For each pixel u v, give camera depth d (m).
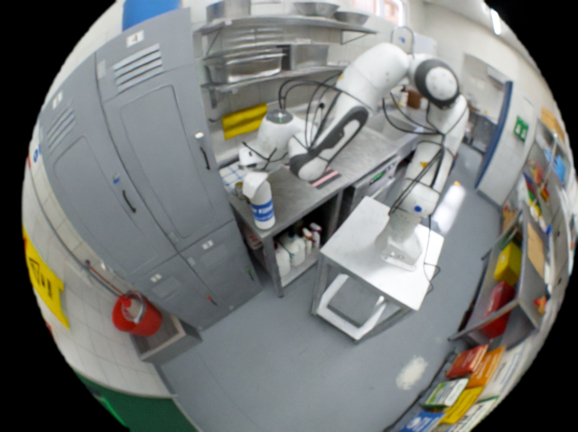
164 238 0.689
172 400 0.824
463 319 1.268
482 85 2.867
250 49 0.865
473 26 0.931
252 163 0.582
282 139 0.518
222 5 0.454
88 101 0.246
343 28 1.025
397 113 2.150
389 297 0.676
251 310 1.484
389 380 1.045
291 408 0.945
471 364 0.670
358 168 1.217
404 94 2.114
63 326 0.227
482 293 1.165
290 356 1.238
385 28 1.324
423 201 0.472
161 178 0.567
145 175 0.517
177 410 0.744
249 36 0.805
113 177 0.431
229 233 0.940
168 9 0.285
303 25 0.931
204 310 1.139
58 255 0.504
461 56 1.526
